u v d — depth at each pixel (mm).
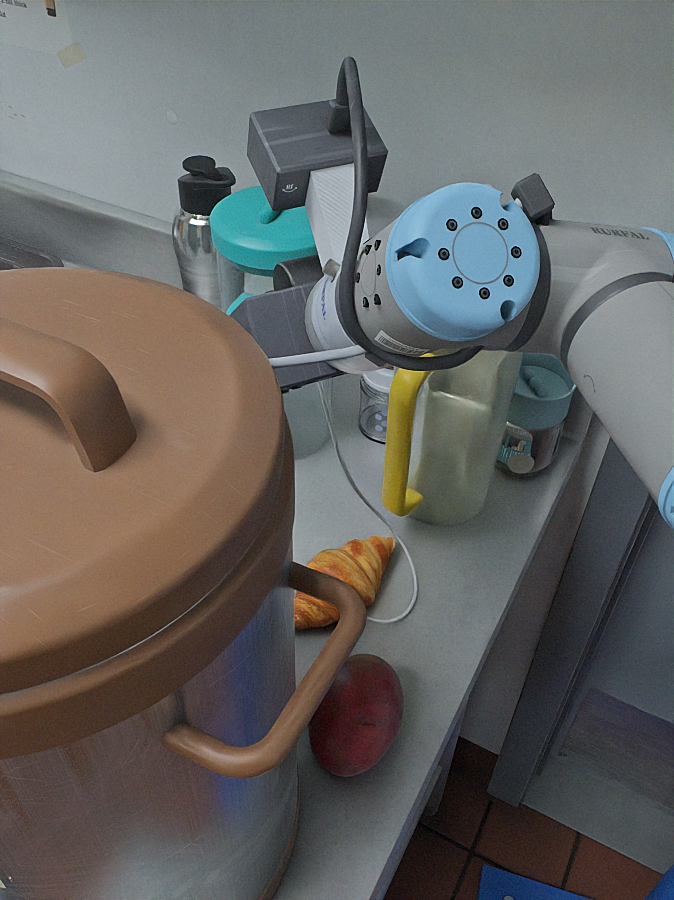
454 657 684
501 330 364
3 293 375
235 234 678
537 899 1370
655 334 328
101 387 287
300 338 467
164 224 996
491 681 1302
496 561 759
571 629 1115
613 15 653
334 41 778
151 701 295
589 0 655
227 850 430
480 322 331
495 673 1284
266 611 343
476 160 782
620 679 1313
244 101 866
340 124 446
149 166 985
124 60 907
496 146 765
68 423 281
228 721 353
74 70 950
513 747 1369
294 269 474
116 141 986
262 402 332
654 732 1352
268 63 825
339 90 428
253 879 490
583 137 722
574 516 1002
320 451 859
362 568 709
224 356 346
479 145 772
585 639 1114
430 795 1409
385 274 346
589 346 351
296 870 560
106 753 304
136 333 355
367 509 802
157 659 283
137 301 373
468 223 329
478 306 330
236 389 330
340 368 468
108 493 287
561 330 369
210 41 841
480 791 1510
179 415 317
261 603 329
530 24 686
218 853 422
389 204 858
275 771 446
